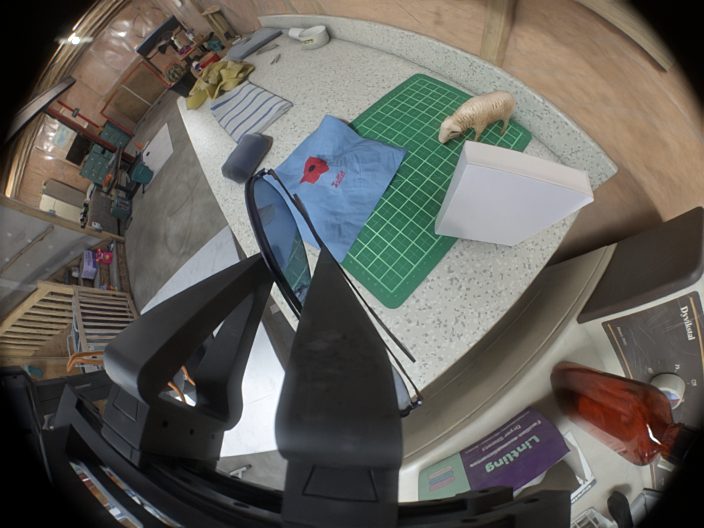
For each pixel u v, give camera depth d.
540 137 0.309
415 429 0.314
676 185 0.090
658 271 0.094
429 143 0.359
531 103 0.266
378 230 0.350
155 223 1.768
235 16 0.692
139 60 1.779
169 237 1.652
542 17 0.115
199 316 0.052
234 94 0.509
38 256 0.754
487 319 0.297
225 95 0.511
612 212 0.262
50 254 0.931
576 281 0.268
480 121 0.274
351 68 0.443
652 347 0.101
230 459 1.177
